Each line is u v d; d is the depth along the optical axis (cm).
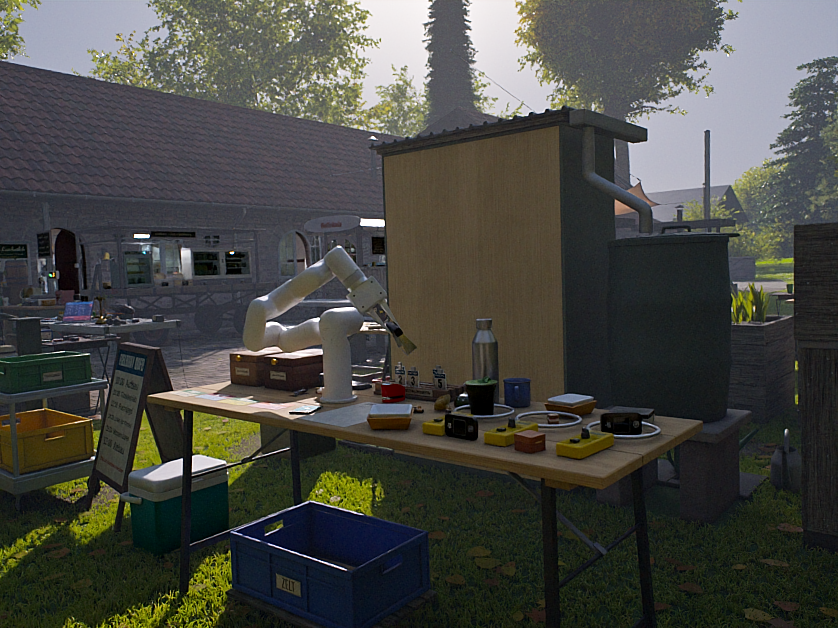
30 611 250.0
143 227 1154.3
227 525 318.2
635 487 194.6
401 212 410.5
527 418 198.0
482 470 385.7
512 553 286.3
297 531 275.4
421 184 399.2
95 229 1169.5
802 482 282.4
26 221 1263.0
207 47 3668.4
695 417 316.7
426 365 406.3
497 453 162.3
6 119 1358.0
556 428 184.9
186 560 255.8
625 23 3452.1
